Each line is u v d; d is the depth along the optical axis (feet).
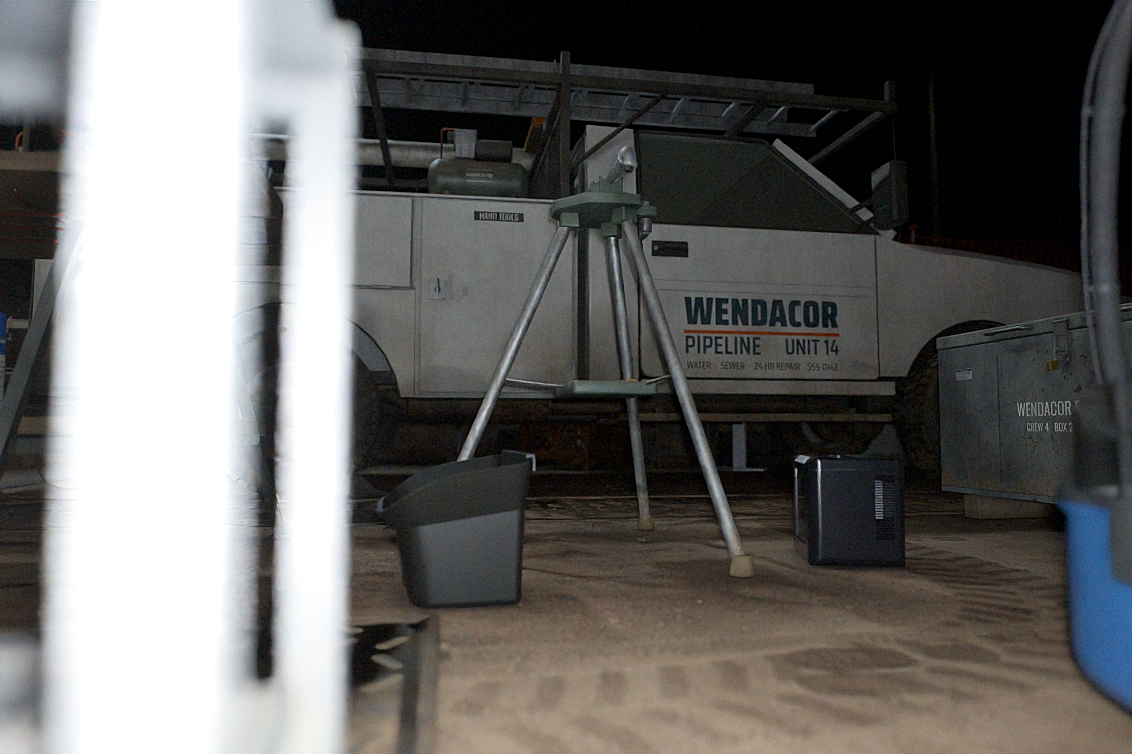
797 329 12.977
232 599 4.721
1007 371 8.326
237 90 0.567
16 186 5.117
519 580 4.597
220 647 0.541
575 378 12.167
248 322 12.583
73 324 10.981
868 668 3.360
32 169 4.800
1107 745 2.499
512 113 14.426
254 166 5.033
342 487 1.227
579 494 12.421
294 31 1.080
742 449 19.979
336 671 1.172
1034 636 3.834
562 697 3.014
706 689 3.101
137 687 0.484
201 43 0.517
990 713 2.804
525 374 12.044
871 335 13.203
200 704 0.495
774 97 13.363
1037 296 13.838
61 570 5.593
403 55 12.930
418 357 11.854
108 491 0.489
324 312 1.200
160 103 0.510
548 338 12.142
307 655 1.162
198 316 0.506
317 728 1.158
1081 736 2.577
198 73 0.516
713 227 12.849
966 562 6.022
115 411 0.493
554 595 4.877
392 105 14.055
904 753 2.460
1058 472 7.599
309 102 1.217
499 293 12.058
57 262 4.955
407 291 11.892
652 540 7.323
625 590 5.035
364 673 3.253
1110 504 2.109
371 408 11.762
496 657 3.548
